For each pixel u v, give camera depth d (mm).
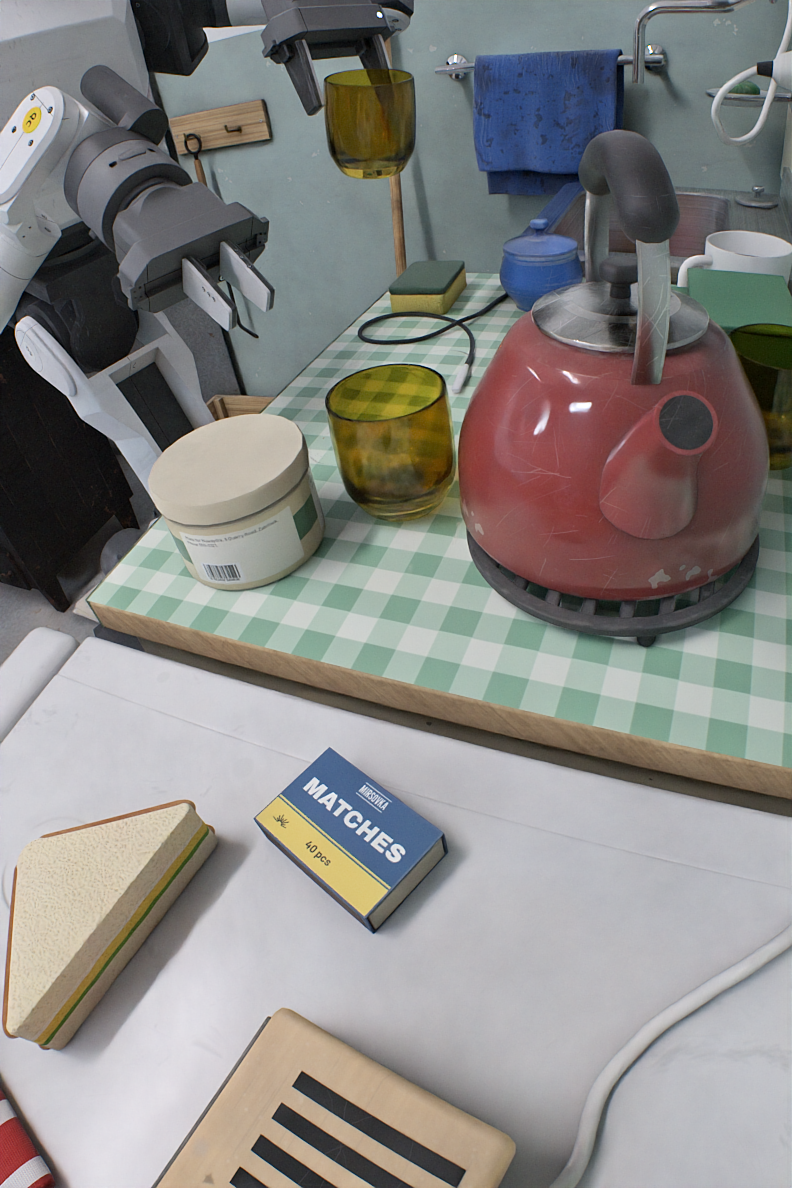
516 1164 208
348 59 1140
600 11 931
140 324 889
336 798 309
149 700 395
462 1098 228
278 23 448
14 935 255
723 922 260
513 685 344
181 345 866
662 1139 205
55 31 512
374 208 1368
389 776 339
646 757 322
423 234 1375
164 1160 219
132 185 441
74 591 1820
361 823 298
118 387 848
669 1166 198
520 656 356
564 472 316
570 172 1090
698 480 304
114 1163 219
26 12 492
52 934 255
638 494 287
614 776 359
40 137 435
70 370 785
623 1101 218
